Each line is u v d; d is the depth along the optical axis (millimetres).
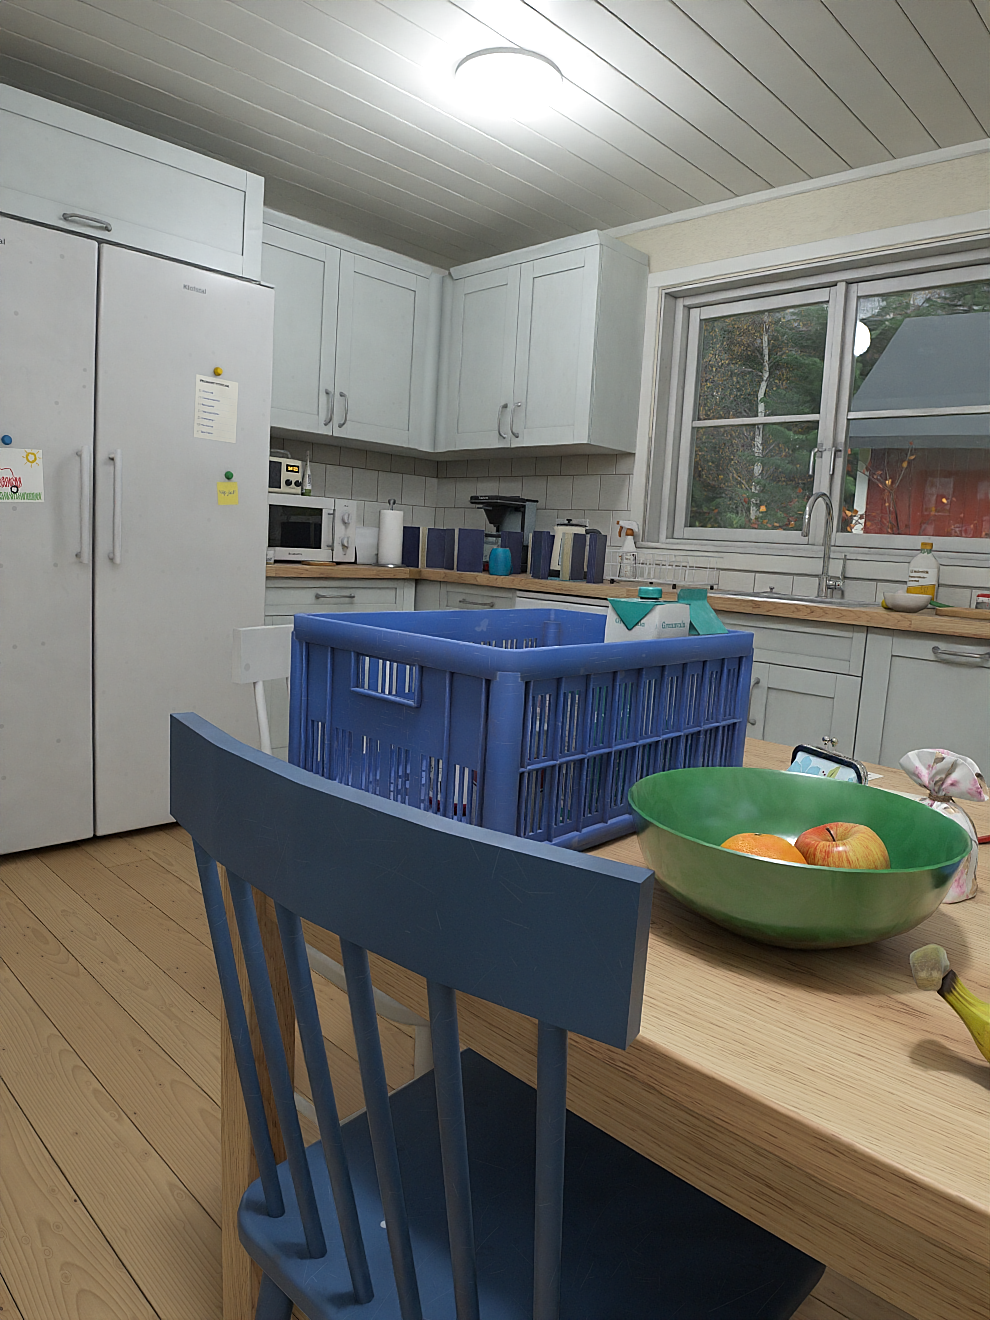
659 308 3407
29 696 2451
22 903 2236
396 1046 1713
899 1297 432
